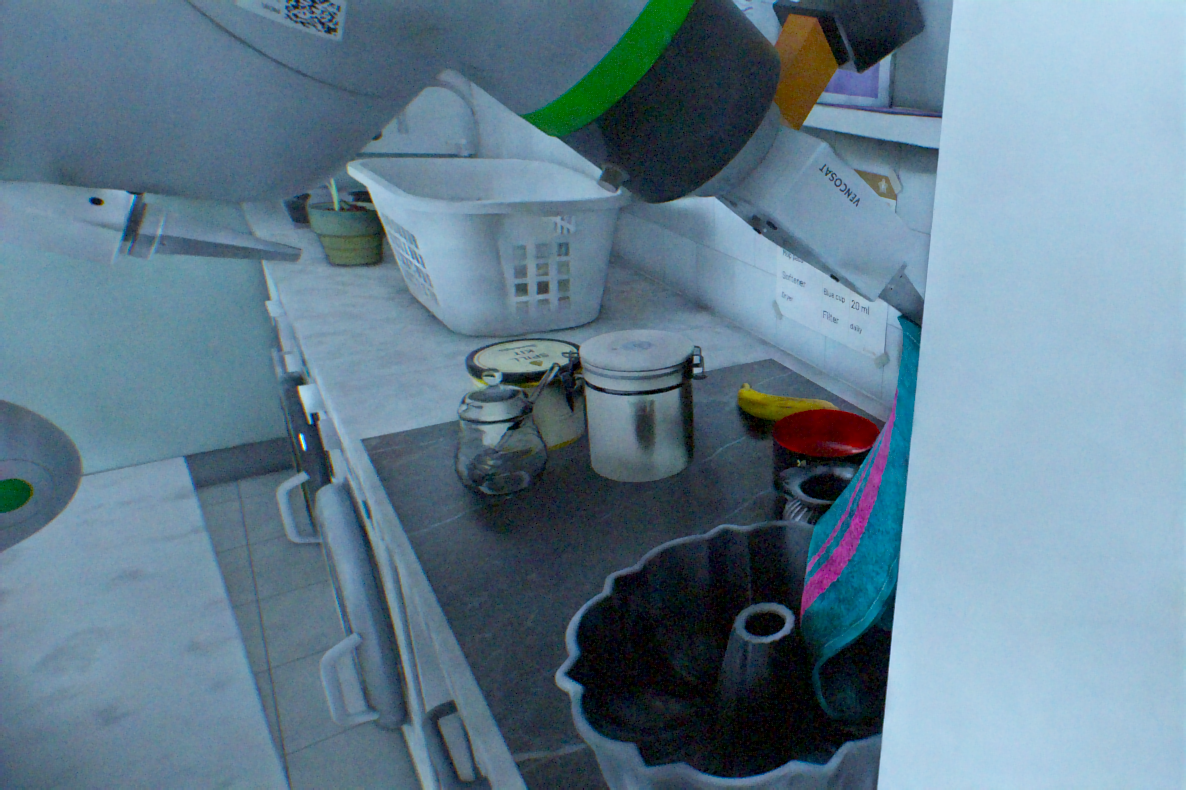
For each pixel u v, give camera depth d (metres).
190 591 0.678
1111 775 0.193
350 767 1.473
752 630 0.536
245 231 2.182
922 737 0.252
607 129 0.304
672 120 0.307
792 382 1.186
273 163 0.290
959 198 0.194
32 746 0.523
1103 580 0.183
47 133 0.233
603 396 0.822
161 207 0.534
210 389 2.243
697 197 1.458
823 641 0.536
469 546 0.721
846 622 0.541
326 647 1.753
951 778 0.244
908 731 0.257
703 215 1.454
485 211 1.121
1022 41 0.170
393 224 1.294
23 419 0.513
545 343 0.949
